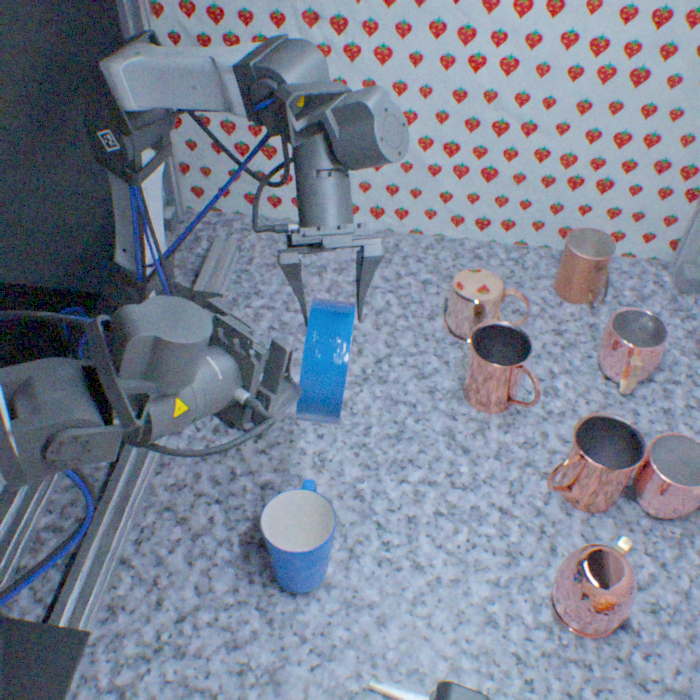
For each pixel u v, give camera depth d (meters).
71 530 0.989
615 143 1.220
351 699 0.849
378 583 0.944
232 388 0.654
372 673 0.869
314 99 0.758
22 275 2.407
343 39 1.167
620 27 1.087
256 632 0.900
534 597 0.934
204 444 1.086
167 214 1.395
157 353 0.552
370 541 0.983
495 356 1.154
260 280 1.327
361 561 0.964
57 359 0.579
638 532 0.997
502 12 1.099
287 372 0.686
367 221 1.416
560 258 1.377
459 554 0.972
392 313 1.274
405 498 1.028
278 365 0.664
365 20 1.140
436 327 1.253
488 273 1.212
